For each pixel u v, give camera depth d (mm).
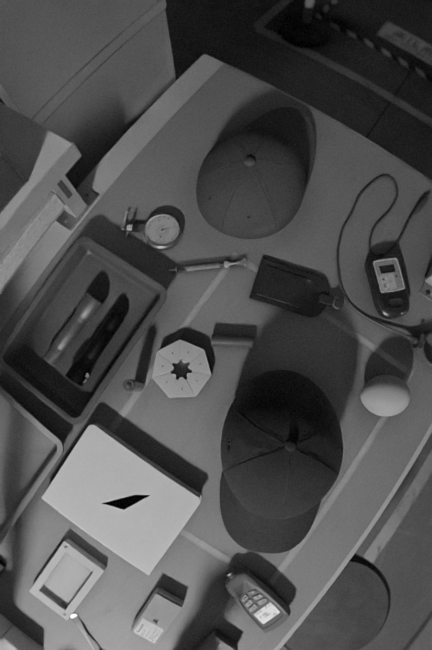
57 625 525
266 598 513
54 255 646
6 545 550
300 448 452
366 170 673
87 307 589
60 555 535
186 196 662
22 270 642
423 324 620
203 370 590
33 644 506
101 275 632
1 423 586
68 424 591
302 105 700
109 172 676
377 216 656
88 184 671
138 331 583
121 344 611
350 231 650
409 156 1548
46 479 574
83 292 627
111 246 645
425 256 643
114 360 606
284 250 643
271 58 1647
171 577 546
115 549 530
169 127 690
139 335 582
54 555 535
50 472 576
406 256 642
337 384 603
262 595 514
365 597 789
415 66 1648
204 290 631
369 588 794
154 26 658
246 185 547
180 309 625
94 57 591
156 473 553
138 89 757
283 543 527
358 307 626
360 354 611
